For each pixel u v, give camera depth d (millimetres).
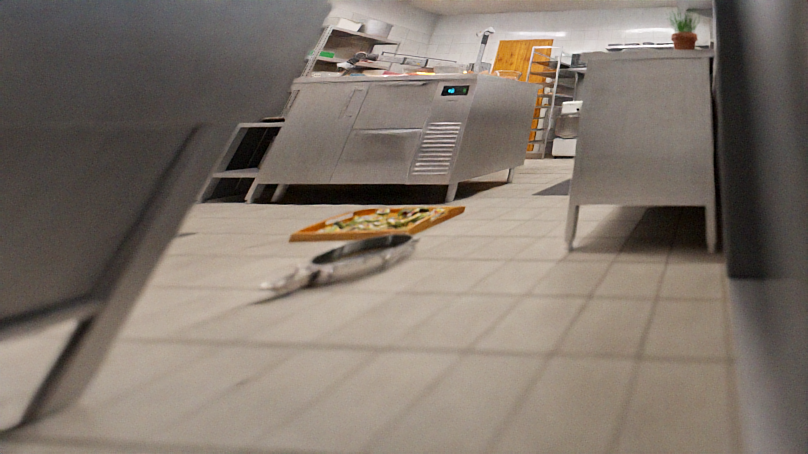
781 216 138
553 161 3247
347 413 478
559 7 4777
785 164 127
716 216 1391
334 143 1793
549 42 4681
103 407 494
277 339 643
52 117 485
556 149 3452
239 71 680
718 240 1122
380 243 1078
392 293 808
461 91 1869
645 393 505
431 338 639
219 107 650
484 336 643
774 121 146
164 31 588
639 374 542
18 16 463
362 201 1739
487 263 969
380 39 3746
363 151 1762
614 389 513
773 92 146
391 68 4253
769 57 152
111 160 562
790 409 471
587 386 520
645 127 1204
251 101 696
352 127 1828
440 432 447
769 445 420
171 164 624
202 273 930
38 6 477
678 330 653
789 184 122
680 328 659
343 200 1766
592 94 1274
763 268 857
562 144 3469
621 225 1293
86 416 479
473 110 1847
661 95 1252
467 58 4683
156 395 514
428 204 1657
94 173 546
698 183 1111
